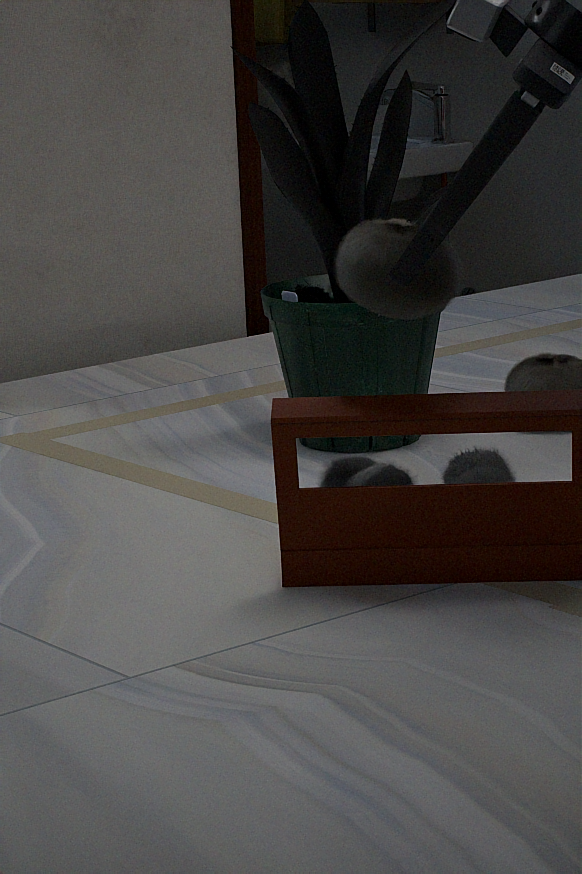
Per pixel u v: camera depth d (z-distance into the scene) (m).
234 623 1.383
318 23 1.793
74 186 2.212
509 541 1.431
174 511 1.647
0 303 2.181
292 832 1.068
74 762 1.169
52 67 2.176
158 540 1.573
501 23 1.355
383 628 1.361
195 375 2.121
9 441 1.888
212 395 2.030
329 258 1.796
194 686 1.275
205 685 1.275
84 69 2.199
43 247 2.201
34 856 1.054
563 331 2.251
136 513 1.646
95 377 2.133
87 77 2.202
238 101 2.311
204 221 2.315
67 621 1.402
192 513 1.639
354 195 1.781
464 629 1.352
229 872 1.027
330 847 1.049
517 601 1.401
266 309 1.802
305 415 1.399
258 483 1.715
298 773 1.140
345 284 1.405
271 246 4.160
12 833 1.082
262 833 1.068
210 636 1.361
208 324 2.338
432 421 1.392
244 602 1.424
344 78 3.909
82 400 2.035
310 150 1.775
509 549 1.434
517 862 1.023
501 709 1.216
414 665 1.293
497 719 1.202
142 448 1.844
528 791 1.104
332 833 1.065
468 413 1.390
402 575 1.443
